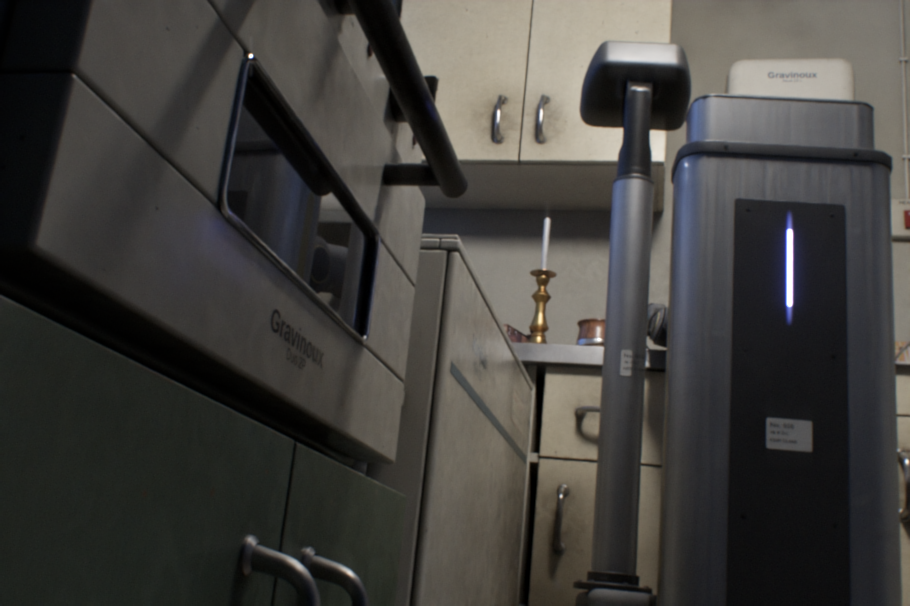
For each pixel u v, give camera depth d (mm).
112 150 384
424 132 658
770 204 1081
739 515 988
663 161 2052
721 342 1043
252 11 505
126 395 386
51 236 348
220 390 569
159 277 423
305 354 601
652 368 1697
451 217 2407
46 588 340
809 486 991
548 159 2104
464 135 2161
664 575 1003
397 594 937
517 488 1544
